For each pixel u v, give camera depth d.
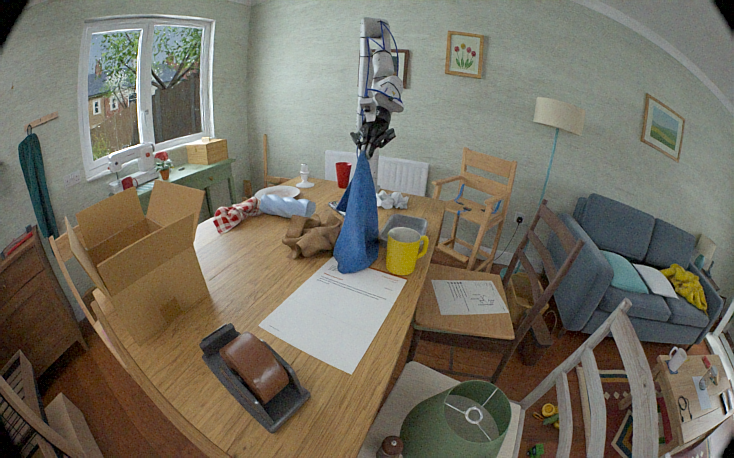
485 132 1.683
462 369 1.157
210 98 1.858
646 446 0.104
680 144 0.892
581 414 0.786
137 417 0.631
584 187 1.527
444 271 1.137
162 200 0.515
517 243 1.942
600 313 1.061
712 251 0.777
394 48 1.623
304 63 1.900
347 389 0.355
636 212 1.217
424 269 0.659
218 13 1.462
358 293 0.563
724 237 0.736
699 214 0.953
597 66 1.083
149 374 0.293
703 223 0.937
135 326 0.327
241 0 1.578
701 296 0.698
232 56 1.860
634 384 0.222
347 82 1.870
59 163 0.689
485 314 0.893
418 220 0.862
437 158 1.905
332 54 1.792
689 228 1.070
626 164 1.280
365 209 0.636
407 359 0.985
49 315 0.523
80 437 0.263
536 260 1.923
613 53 0.955
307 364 0.390
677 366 0.433
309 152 2.277
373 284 0.594
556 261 1.531
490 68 1.455
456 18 1.357
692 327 0.707
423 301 0.955
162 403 0.274
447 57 1.513
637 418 0.165
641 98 0.987
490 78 1.490
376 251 0.709
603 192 1.464
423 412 0.486
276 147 2.379
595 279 0.999
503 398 0.444
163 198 0.514
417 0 1.374
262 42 1.910
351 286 0.582
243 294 0.524
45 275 0.521
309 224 0.741
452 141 1.805
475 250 1.428
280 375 0.275
